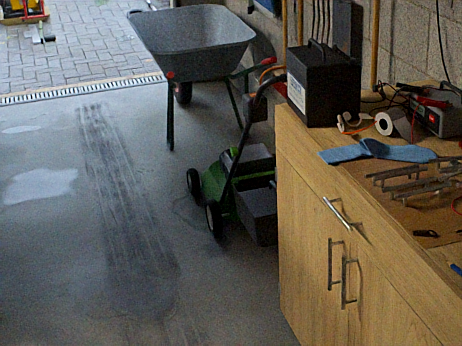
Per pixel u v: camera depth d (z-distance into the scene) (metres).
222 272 3.120
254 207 3.030
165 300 2.965
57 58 5.923
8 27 6.850
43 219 3.603
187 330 2.790
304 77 2.149
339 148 2.045
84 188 3.874
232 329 2.781
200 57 3.975
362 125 2.198
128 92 5.133
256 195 3.120
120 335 2.784
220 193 3.433
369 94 2.420
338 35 3.097
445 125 2.051
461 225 1.667
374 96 2.401
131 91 5.148
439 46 2.442
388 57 2.808
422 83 2.484
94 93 5.151
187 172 3.727
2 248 3.383
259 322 2.810
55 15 7.166
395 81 2.787
